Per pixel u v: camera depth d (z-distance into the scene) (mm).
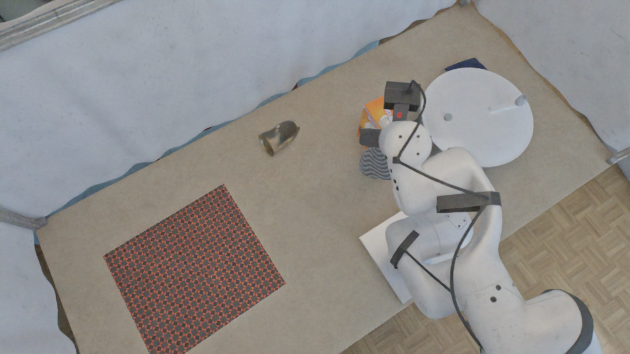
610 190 1976
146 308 996
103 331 977
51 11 609
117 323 984
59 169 975
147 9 724
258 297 1009
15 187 920
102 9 670
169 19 767
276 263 1041
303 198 1106
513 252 1859
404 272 737
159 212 1087
